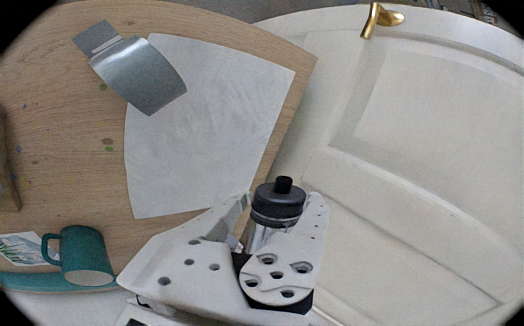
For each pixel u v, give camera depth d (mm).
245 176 323
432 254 197
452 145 176
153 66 79
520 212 86
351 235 318
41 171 103
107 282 143
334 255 350
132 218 226
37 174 99
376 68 228
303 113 355
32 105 62
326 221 81
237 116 234
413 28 137
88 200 164
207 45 143
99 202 177
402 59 187
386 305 243
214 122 220
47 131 92
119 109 138
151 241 61
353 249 316
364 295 290
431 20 100
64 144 114
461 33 77
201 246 52
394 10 133
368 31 160
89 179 154
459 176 174
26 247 87
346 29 225
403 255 242
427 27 117
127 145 167
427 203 212
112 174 173
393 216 254
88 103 111
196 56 147
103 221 193
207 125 217
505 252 89
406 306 207
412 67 182
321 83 308
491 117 117
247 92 217
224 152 261
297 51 209
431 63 156
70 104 97
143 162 192
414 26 133
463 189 170
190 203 283
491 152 130
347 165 308
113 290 277
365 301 285
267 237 106
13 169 68
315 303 400
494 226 125
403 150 234
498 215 121
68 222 151
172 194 249
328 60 281
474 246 142
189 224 81
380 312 249
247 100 226
